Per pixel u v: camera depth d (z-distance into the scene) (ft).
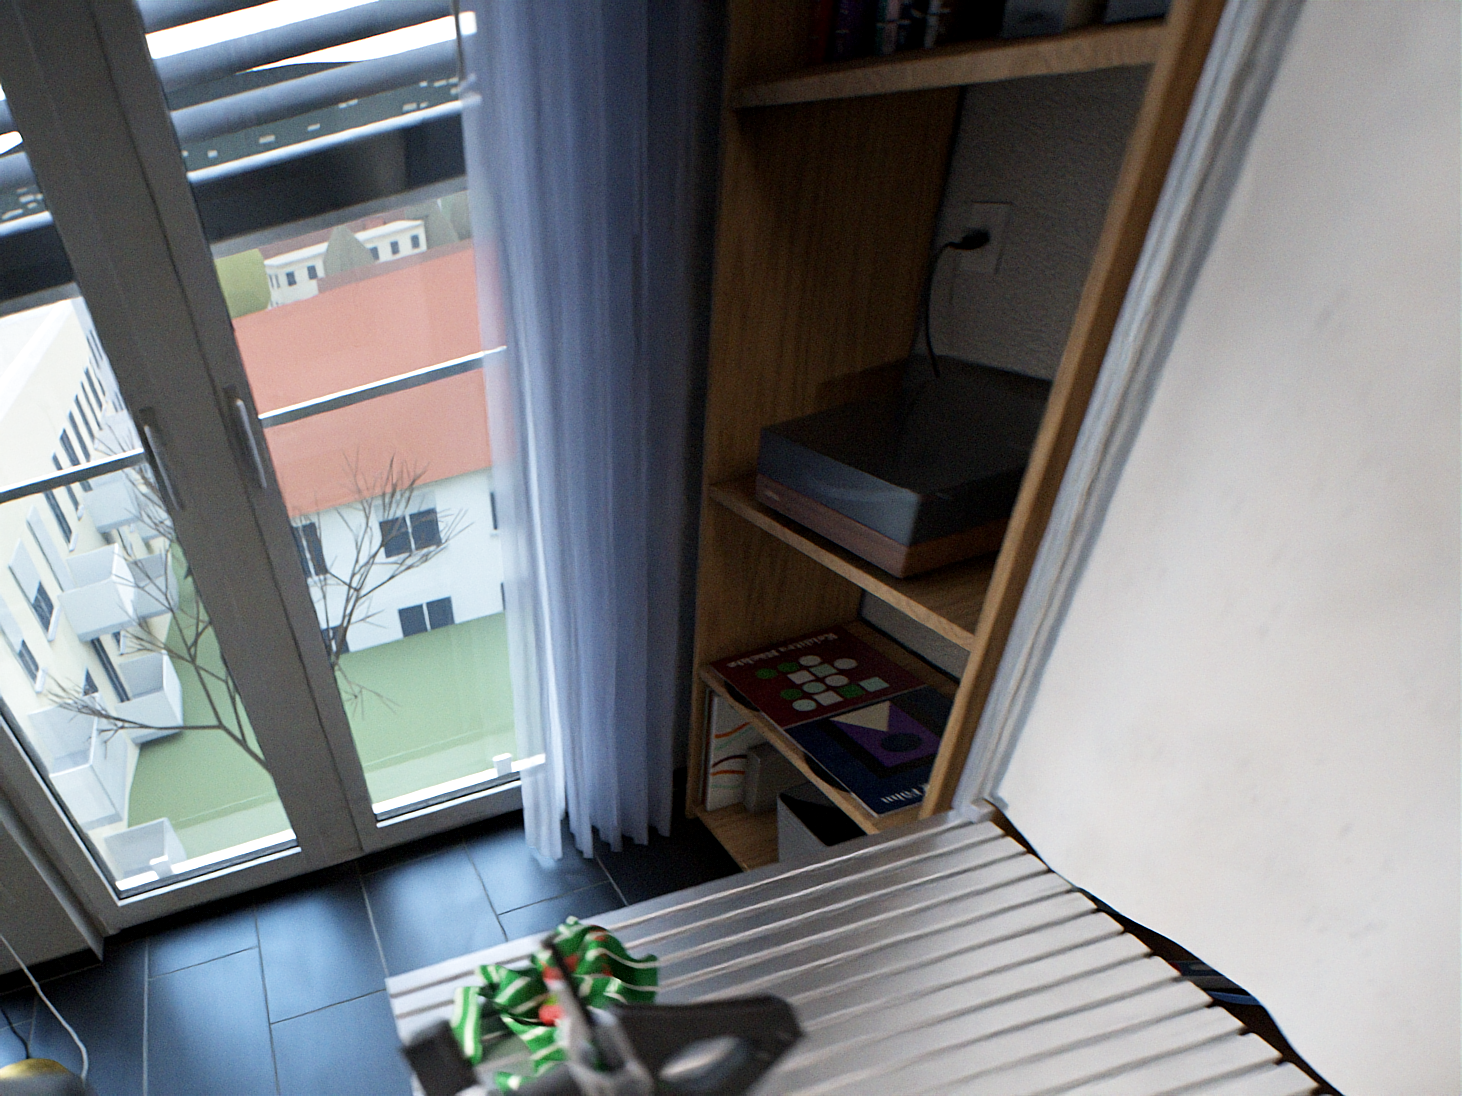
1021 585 3.225
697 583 5.620
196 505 5.185
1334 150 1.589
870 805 4.626
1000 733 2.744
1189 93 2.242
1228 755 2.111
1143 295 1.909
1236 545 1.929
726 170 4.074
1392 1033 1.917
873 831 4.541
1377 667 1.788
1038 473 2.926
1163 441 2.057
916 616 3.734
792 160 4.108
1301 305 1.696
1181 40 2.159
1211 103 1.680
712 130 4.326
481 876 7.044
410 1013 2.840
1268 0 1.569
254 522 5.387
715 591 5.631
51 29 3.778
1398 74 1.474
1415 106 1.459
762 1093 2.365
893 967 2.581
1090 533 2.323
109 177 4.147
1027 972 2.476
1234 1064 2.165
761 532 5.416
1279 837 2.088
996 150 4.090
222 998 6.614
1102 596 2.333
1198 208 1.778
